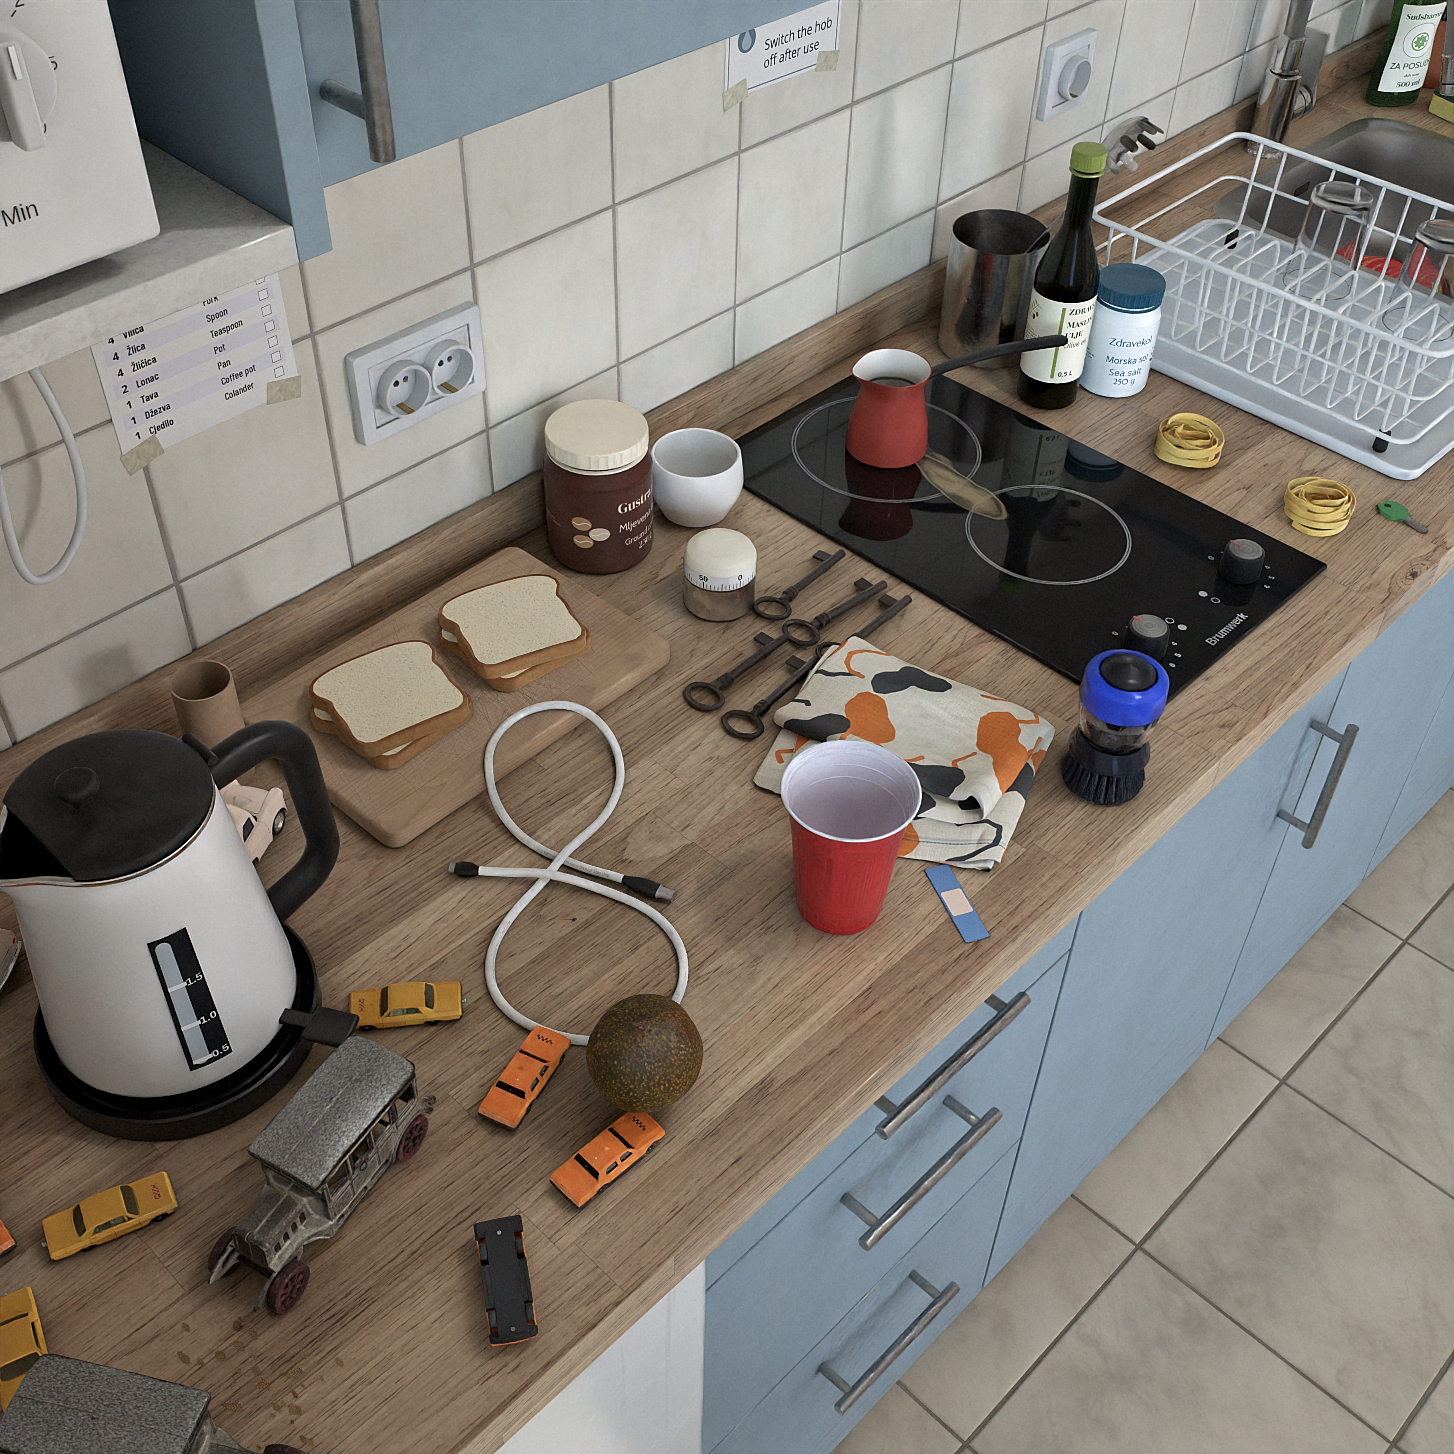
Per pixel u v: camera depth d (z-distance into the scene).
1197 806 1.458
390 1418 0.899
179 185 0.730
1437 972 2.276
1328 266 1.689
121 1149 1.018
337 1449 0.887
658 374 1.532
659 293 1.476
